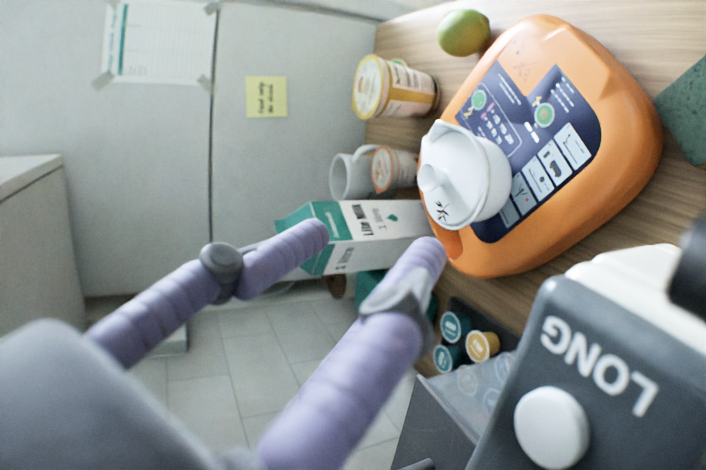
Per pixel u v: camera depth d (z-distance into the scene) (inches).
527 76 11.97
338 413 2.23
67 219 20.96
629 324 2.60
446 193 12.90
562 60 10.53
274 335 26.26
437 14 19.81
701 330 2.40
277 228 18.34
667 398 2.16
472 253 15.28
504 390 3.81
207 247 4.26
